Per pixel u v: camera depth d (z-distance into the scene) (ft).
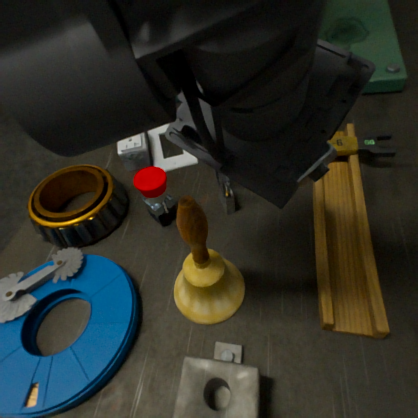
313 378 1.008
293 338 1.080
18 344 1.127
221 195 1.411
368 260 1.139
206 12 0.340
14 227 5.431
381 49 1.870
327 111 0.659
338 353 1.040
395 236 1.260
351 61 0.656
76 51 0.372
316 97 0.650
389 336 1.054
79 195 1.628
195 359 0.904
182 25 0.346
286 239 1.311
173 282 1.260
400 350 1.028
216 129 0.603
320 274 1.130
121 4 0.352
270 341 1.083
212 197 1.503
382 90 1.761
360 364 1.017
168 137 0.778
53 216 1.349
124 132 0.451
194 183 1.575
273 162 0.663
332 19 2.153
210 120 0.698
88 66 0.376
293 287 1.184
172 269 1.296
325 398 0.976
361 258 1.182
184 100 0.732
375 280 1.094
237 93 0.426
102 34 0.354
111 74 0.379
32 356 1.095
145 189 1.238
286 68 0.387
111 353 1.061
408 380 0.982
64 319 1.233
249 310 1.153
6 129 7.189
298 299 1.155
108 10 0.338
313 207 1.377
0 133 7.121
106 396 1.056
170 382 1.051
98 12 0.339
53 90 0.391
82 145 0.459
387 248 1.234
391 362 1.012
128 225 1.467
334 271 1.178
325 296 1.081
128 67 0.374
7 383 1.058
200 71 0.421
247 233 1.353
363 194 1.314
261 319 1.129
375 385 0.982
